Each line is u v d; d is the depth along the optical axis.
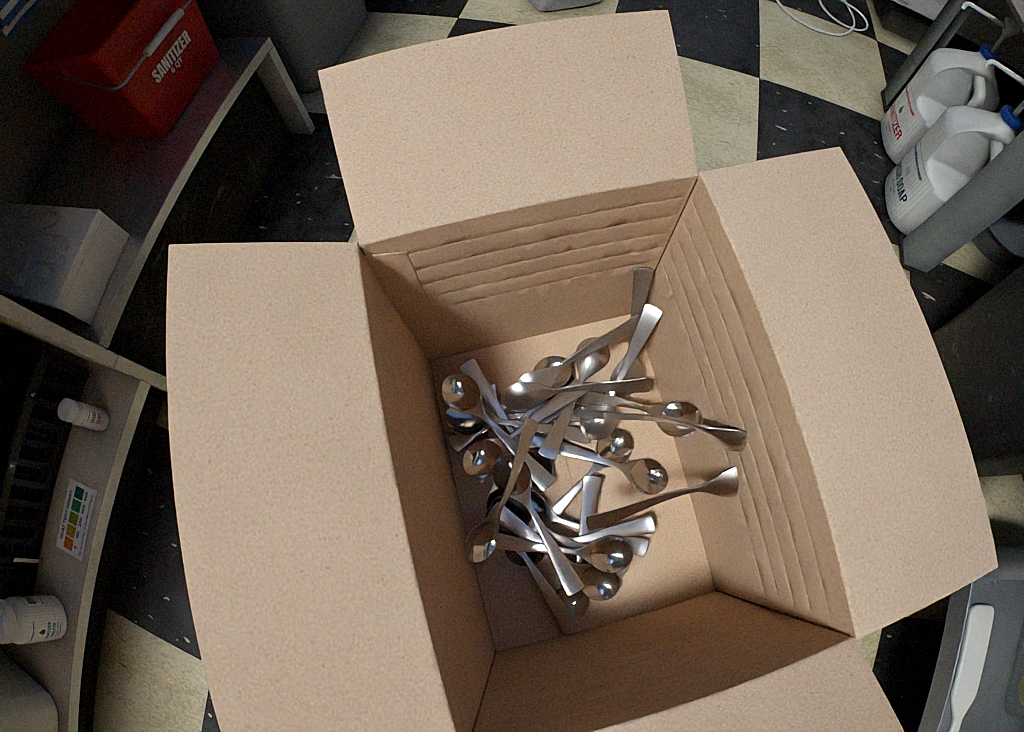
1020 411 0.433
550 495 0.668
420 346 0.651
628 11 0.918
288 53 0.756
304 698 0.275
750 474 0.466
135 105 0.505
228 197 0.732
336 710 0.281
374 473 0.349
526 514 0.630
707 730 0.296
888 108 0.845
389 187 0.396
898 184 0.745
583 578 0.618
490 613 0.626
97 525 0.534
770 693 0.306
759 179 0.414
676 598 0.628
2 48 0.405
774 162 0.417
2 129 0.471
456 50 0.366
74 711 0.471
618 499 0.666
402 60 0.363
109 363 0.522
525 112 0.390
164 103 0.550
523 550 0.612
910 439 0.348
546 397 0.664
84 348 0.477
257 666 0.269
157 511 0.662
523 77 0.380
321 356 0.360
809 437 0.358
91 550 0.524
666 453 0.681
